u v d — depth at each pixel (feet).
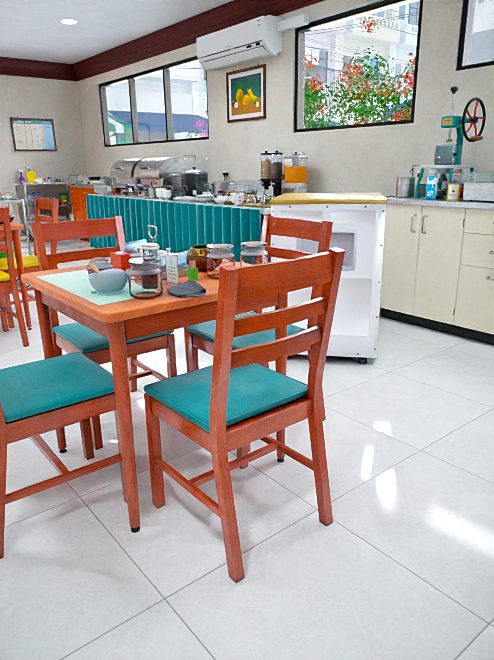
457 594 4.724
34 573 5.050
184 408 5.040
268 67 16.828
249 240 15.528
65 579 4.969
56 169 28.267
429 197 11.398
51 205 12.994
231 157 19.190
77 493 6.264
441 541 5.376
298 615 4.529
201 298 5.257
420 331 11.951
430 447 7.129
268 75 16.899
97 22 19.460
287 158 15.652
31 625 4.484
